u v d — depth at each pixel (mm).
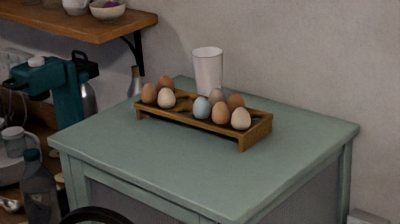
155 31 1662
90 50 1890
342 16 1267
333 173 1352
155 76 1731
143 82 1777
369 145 1340
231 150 1260
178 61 1645
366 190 1390
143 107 1384
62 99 1626
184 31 1588
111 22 1578
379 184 1361
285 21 1366
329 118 1362
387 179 1342
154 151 1277
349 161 1371
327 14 1289
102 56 1861
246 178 1160
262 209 1141
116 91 1879
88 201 1380
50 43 2023
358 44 1266
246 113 1241
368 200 1397
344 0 1250
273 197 1122
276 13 1374
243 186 1136
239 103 1304
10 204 1734
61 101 1633
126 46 1767
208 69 1439
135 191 1238
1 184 1816
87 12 1677
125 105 1493
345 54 1295
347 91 1326
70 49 1959
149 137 1335
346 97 1334
